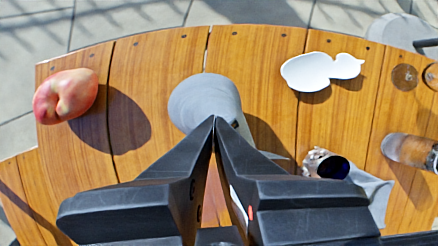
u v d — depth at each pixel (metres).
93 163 0.204
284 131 0.331
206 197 0.334
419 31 0.793
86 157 0.192
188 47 0.177
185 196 0.056
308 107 0.323
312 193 0.054
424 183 0.566
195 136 0.072
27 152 0.188
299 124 0.335
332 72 0.292
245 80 0.252
